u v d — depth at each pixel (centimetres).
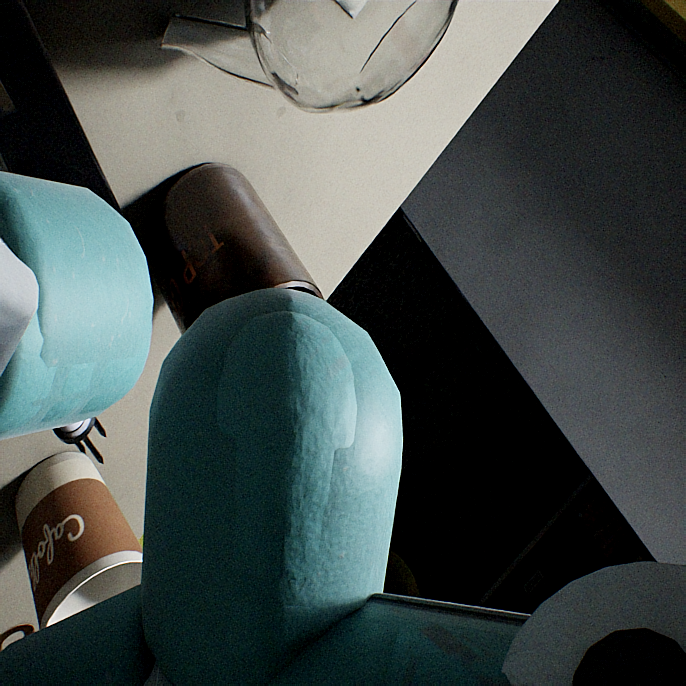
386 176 61.9
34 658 5.8
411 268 216.5
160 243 48.9
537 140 140.2
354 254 65.0
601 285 129.9
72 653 5.7
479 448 320.8
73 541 53.1
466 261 141.4
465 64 60.1
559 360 130.3
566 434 127.3
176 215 48.4
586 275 131.3
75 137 39.4
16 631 66.3
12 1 34.1
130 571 58.7
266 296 5.2
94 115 43.9
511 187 140.5
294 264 47.2
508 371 294.8
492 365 283.4
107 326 6.8
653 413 122.3
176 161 48.9
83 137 39.6
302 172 56.0
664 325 124.3
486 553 407.9
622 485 122.0
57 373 6.4
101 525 54.2
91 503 55.2
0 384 6.0
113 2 41.0
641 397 123.5
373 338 225.1
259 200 50.5
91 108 43.6
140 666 5.5
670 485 119.1
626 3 136.3
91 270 6.7
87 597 58.7
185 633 5.0
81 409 7.1
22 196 6.3
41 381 6.3
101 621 5.8
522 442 346.9
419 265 218.1
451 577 395.3
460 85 61.1
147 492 5.3
